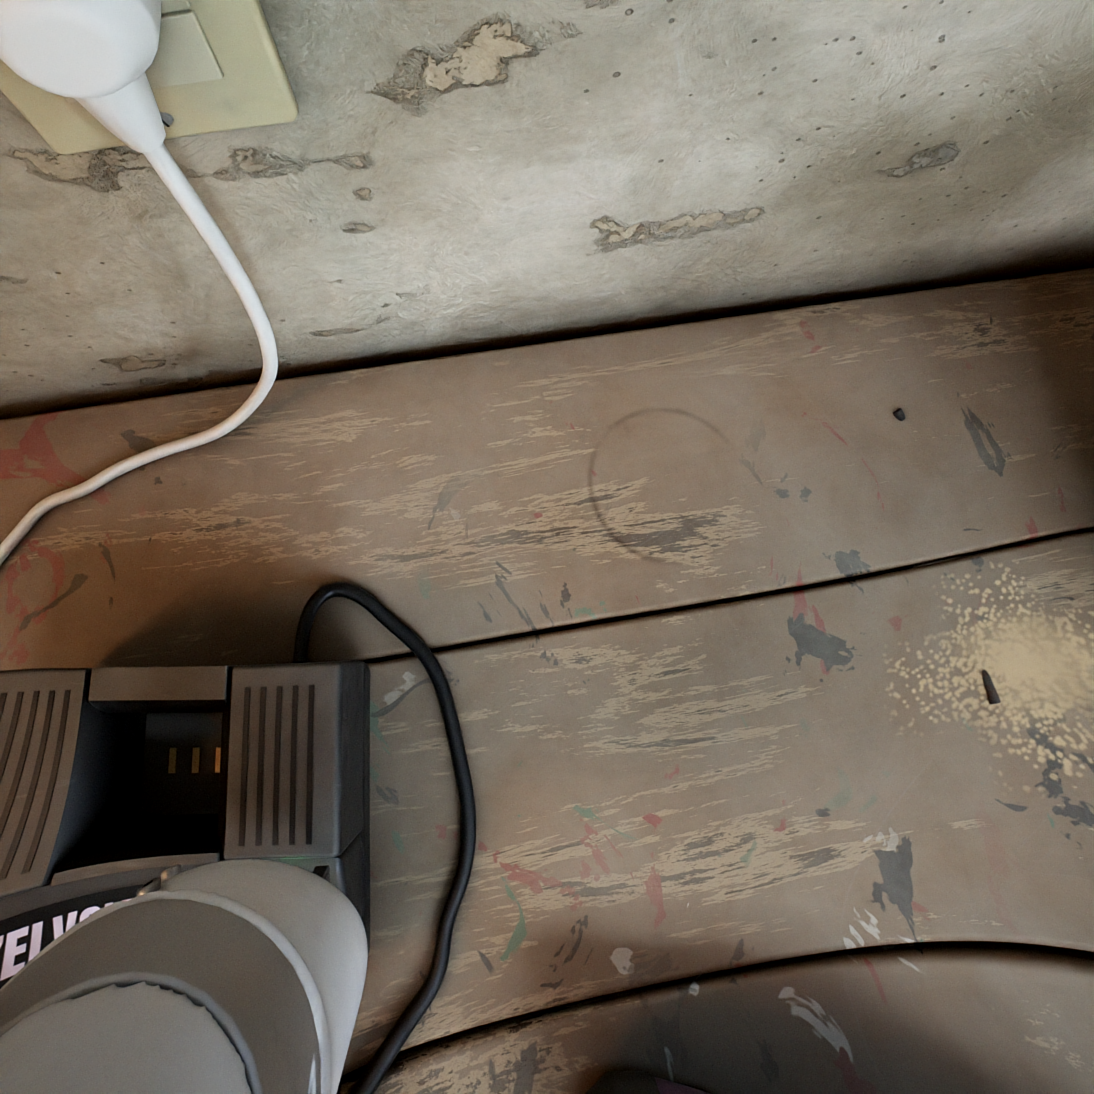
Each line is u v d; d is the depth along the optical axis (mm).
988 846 302
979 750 315
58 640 326
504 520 352
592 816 304
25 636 327
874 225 349
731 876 296
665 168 278
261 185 249
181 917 136
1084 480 364
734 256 356
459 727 313
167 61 184
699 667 328
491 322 381
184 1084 113
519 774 310
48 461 359
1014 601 340
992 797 308
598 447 367
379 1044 274
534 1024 277
